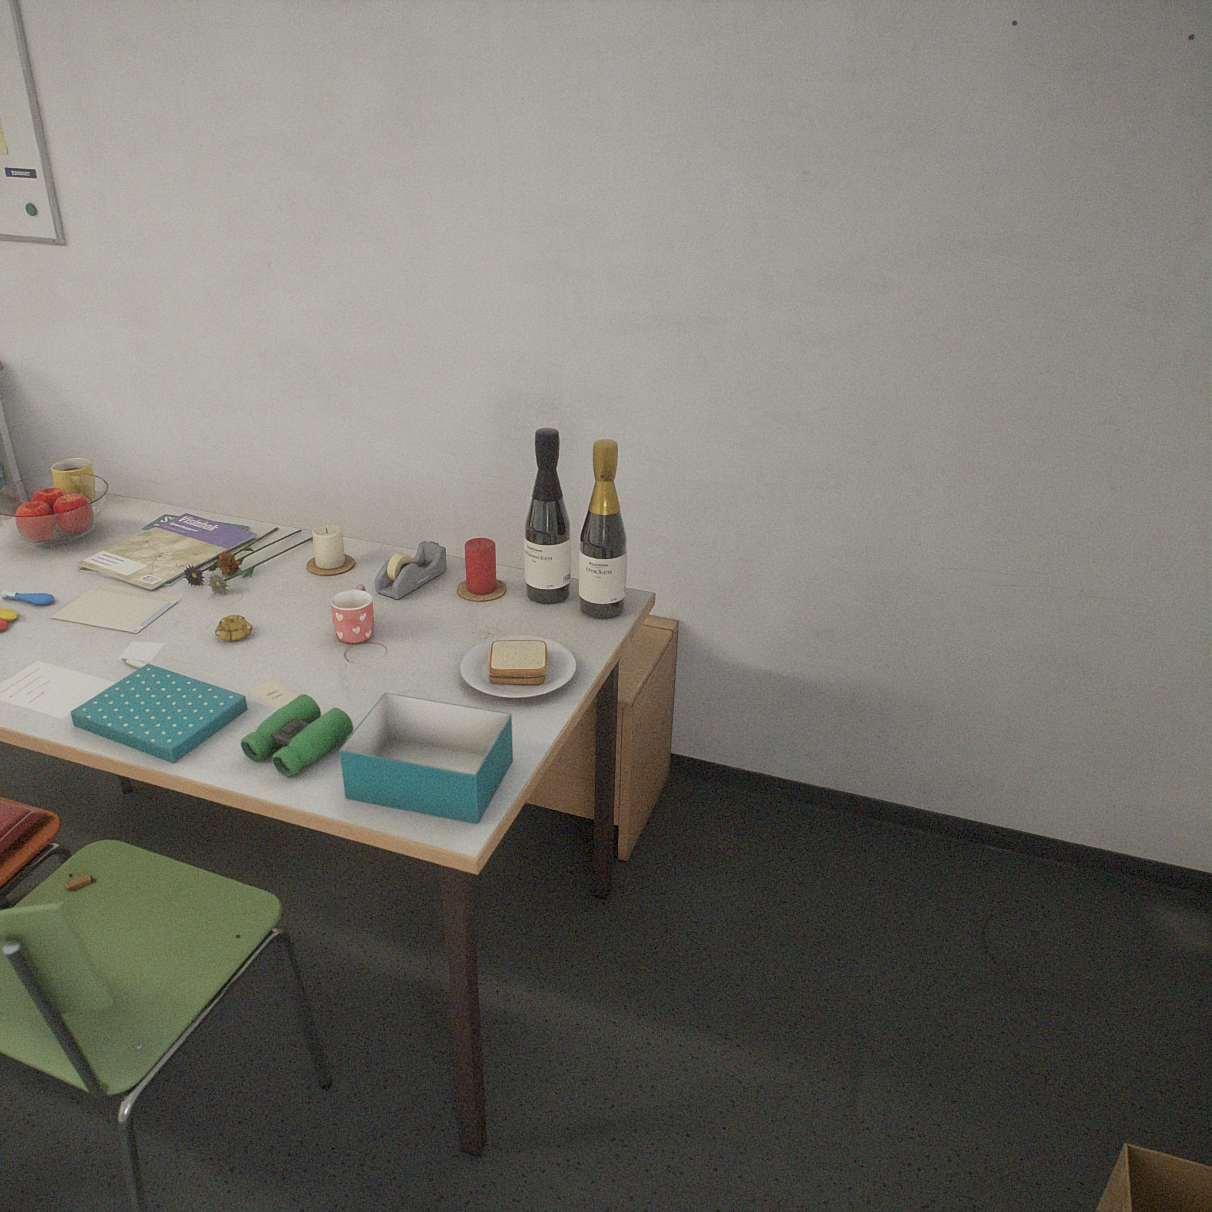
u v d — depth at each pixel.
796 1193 1.784
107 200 2.568
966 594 2.289
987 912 2.363
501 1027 2.071
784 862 2.494
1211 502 2.038
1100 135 1.830
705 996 2.147
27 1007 1.343
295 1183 1.781
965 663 2.362
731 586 2.472
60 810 2.598
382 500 2.695
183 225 2.528
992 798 2.492
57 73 2.457
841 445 2.234
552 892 2.394
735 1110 1.921
